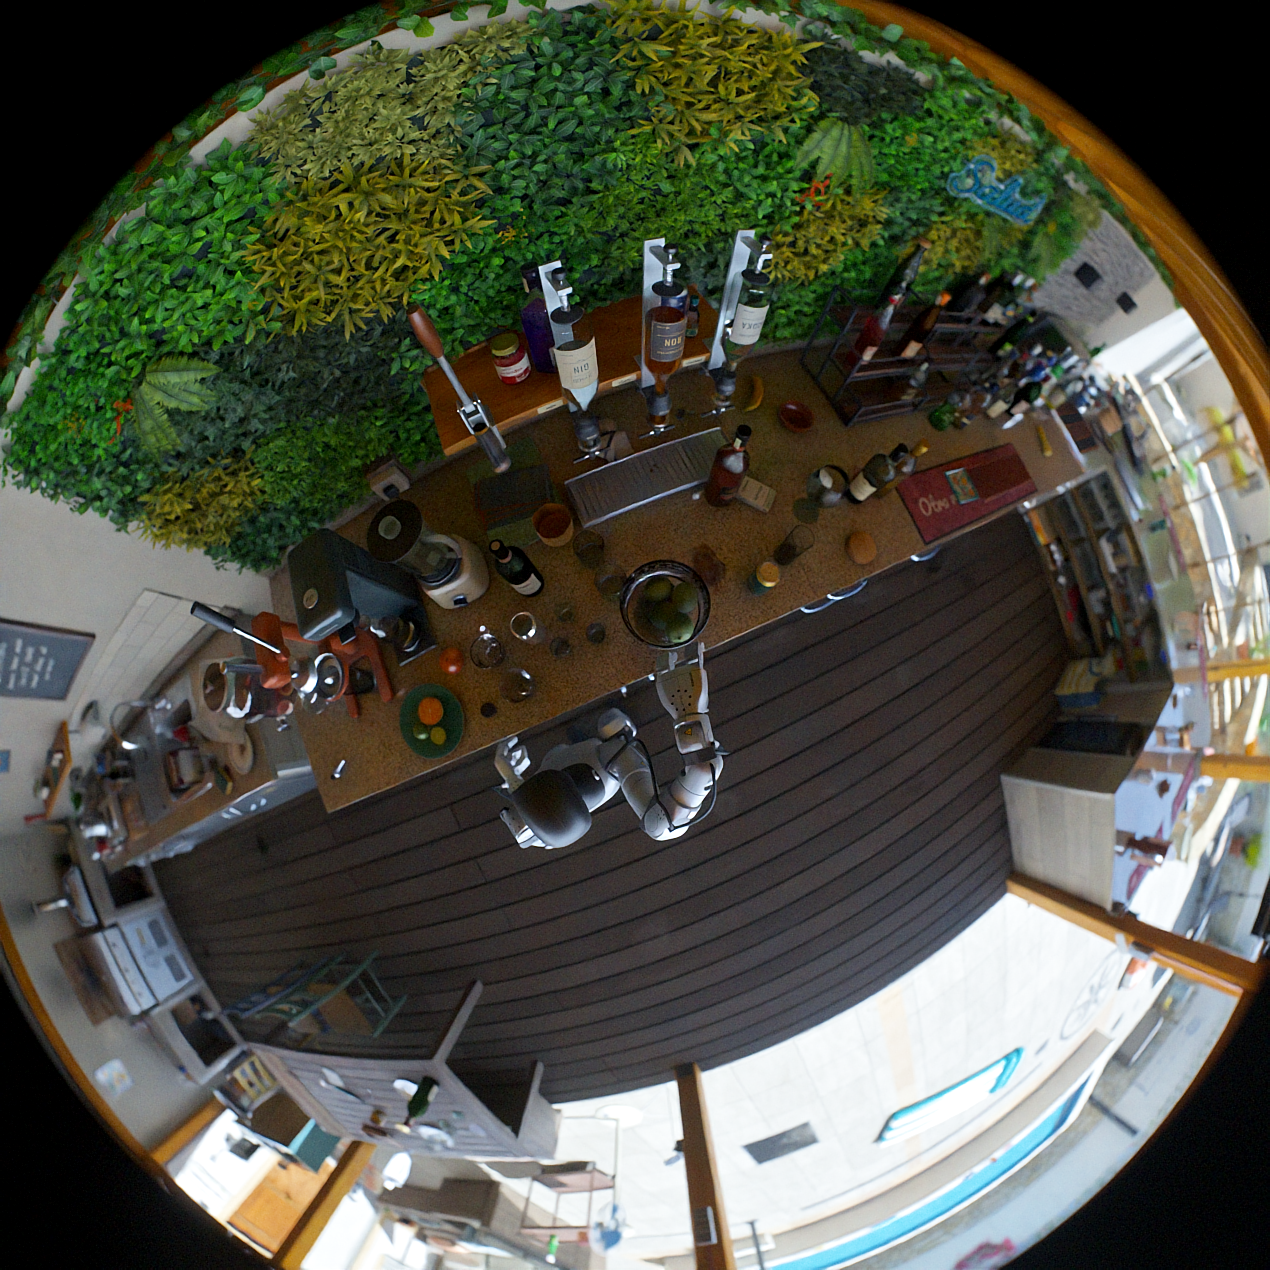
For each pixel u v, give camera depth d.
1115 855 0.967
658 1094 1.755
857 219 0.528
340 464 0.849
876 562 1.073
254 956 1.799
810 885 1.887
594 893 1.892
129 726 1.057
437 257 0.473
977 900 1.853
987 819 1.900
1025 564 2.035
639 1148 1.687
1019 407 1.055
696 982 1.843
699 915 1.878
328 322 0.467
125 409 0.244
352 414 0.708
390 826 1.939
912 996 1.798
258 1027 1.715
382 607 0.944
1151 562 1.094
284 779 1.230
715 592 1.065
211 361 0.342
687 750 0.636
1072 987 1.700
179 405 0.327
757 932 1.868
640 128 0.297
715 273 0.719
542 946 1.862
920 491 1.091
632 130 0.296
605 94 0.215
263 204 0.164
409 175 0.274
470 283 0.569
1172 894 1.690
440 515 1.086
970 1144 1.423
